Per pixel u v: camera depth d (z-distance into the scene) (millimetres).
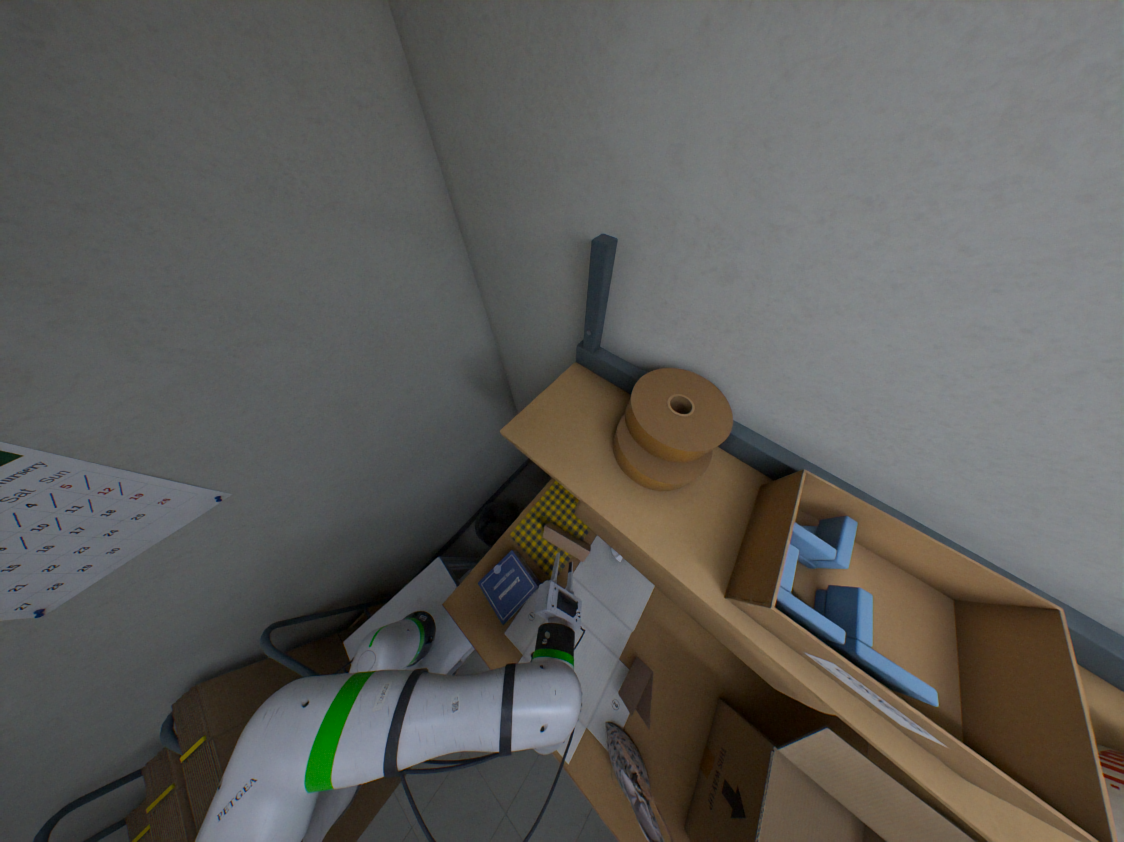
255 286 420
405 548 1265
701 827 541
